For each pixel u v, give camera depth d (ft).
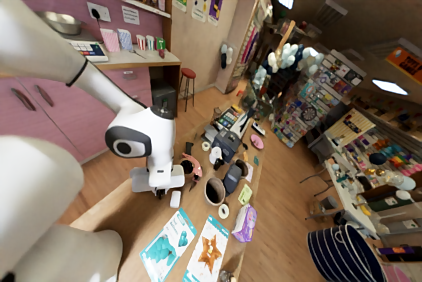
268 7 10.588
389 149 11.035
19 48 0.438
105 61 2.706
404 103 12.215
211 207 1.719
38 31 0.476
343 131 11.485
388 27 6.419
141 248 1.133
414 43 6.090
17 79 1.707
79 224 1.026
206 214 1.628
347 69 6.858
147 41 4.010
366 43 8.999
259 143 3.438
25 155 0.340
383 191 9.888
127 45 3.448
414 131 9.677
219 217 1.681
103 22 2.995
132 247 1.107
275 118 13.376
